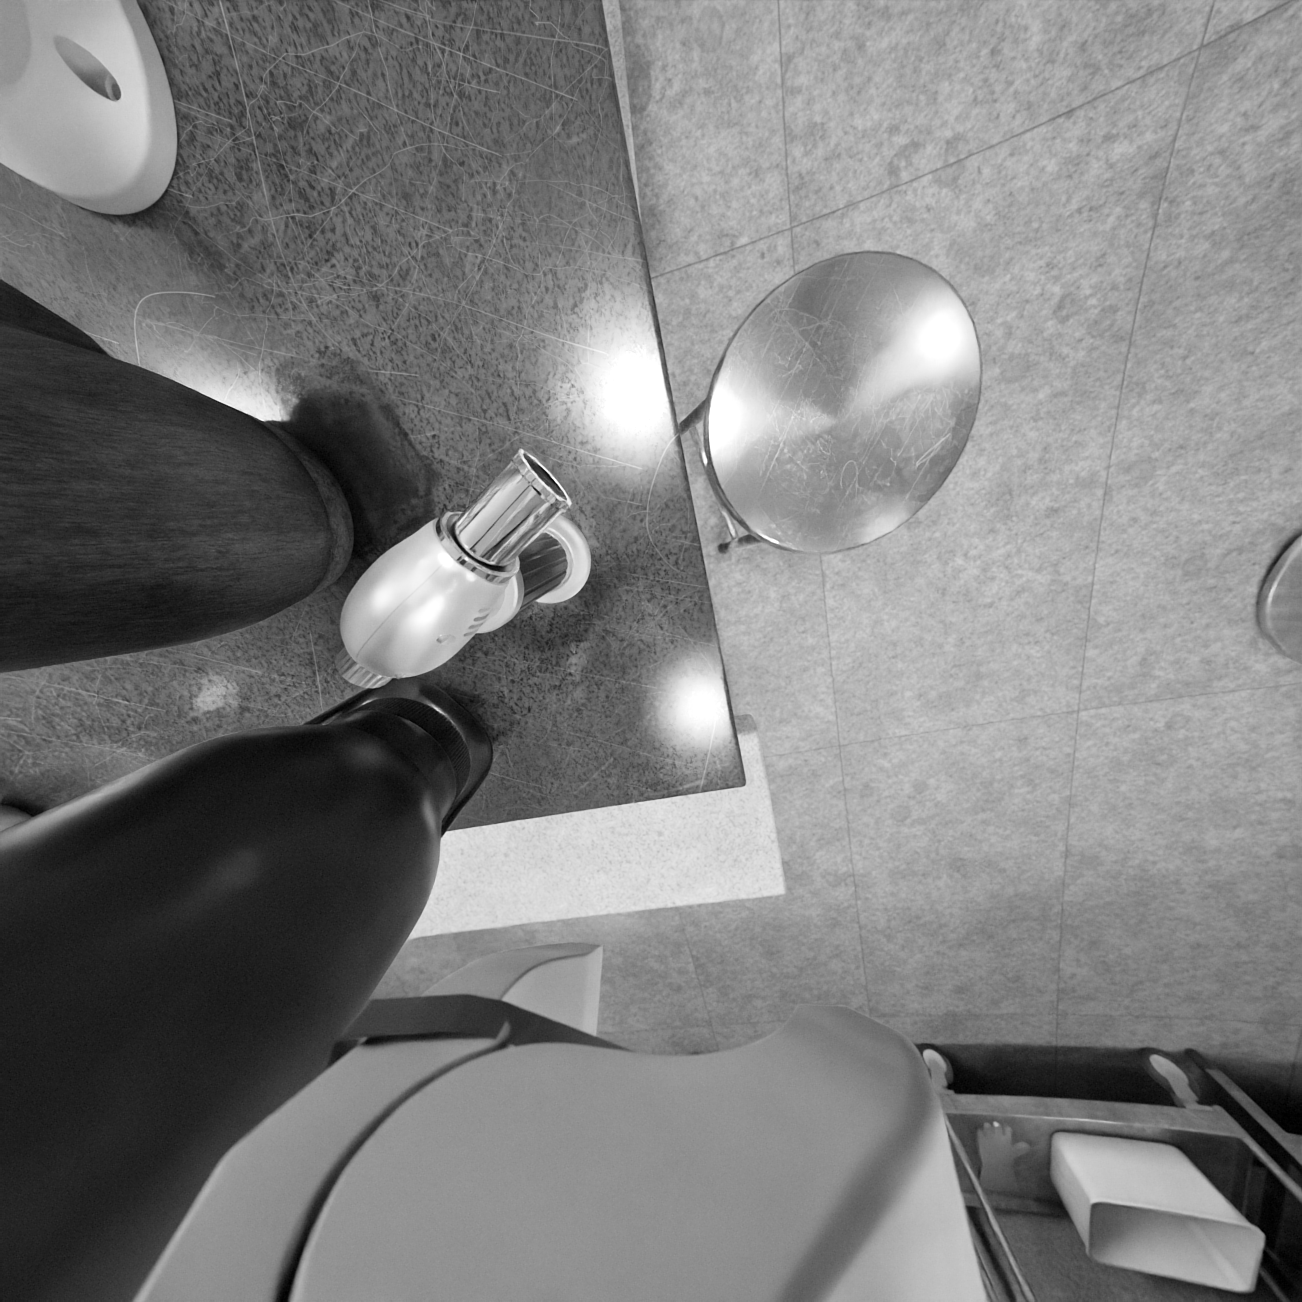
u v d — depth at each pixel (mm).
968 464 867
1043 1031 1418
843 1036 82
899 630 996
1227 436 828
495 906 775
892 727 1085
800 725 1102
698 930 1389
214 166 203
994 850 1193
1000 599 955
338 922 129
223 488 174
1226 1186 1330
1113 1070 1447
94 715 317
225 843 118
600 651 272
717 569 976
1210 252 746
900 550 934
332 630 280
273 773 141
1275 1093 1405
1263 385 801
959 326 425
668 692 279
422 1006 74
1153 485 861
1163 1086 1335
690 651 268
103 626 156
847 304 426
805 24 685
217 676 299
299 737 159
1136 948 1270
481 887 761
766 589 984
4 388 137
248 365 229
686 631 263
